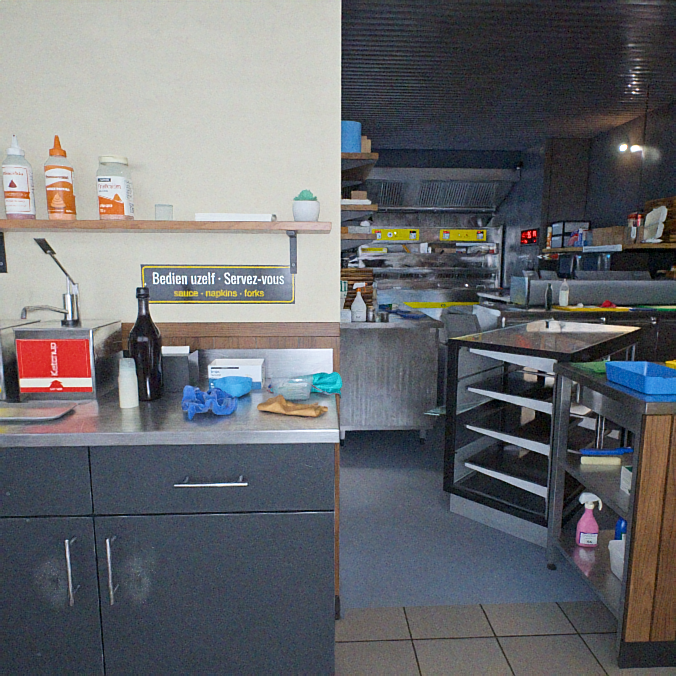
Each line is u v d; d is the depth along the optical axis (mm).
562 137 6585
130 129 1579
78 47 1537
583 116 5638
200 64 1561
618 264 5066
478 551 2306
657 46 3810
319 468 1227
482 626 1830
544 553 2291
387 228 8014
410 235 8039
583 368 1959
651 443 1519
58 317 1652
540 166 6757
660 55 3975
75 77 1549
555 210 6744
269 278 1661
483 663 1662
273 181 1623
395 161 7305
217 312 1676
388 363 3508
